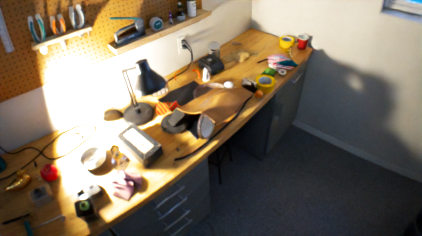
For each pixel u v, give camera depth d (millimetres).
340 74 1571
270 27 1962
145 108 1169
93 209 586
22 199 605
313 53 1710
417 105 1155
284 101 1565
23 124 880
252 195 1387
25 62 852
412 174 1178
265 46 1772
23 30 830
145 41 1174
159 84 847
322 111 1752
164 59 1465
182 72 1505
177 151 929
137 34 1184
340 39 1520
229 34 1907
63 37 923
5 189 592
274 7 1882
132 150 868
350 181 1343
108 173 801
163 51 1446
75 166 813
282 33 1886
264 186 1447
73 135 979
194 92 1273
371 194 1188
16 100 850
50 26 915
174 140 989
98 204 662
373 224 968
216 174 1585
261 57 1632
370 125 1442
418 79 1139
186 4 1473
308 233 1044
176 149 940
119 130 1038
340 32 1509
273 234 1084
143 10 1257
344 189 1293
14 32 803
